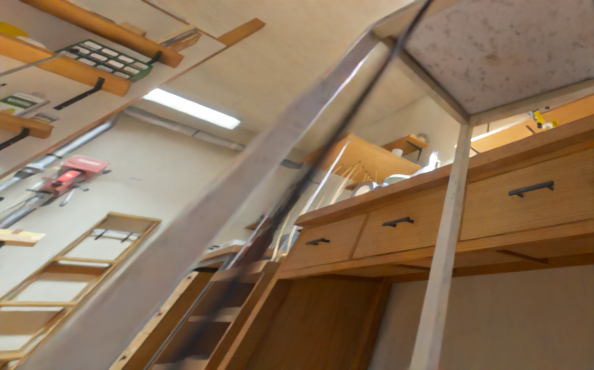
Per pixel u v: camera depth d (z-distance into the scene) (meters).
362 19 2.175
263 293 0.959
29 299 1.917
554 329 0.846
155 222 2.519
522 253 0.792
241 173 0.208
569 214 0.508
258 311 0.899
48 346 0.131
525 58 0.489
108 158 2.450
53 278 2.018
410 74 0.480
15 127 1.079
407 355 1.061
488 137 1.438
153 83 1.503
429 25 0.430
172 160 2.774
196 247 0.174
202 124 3.087
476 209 0.651
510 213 0.586
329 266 0.840
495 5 0.403
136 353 1.464
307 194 2.933
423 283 1.251
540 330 0.865
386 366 1.079
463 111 0.605
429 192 0.804
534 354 0.831
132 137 2.618
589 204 0.499
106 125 2.424
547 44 0.464
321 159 0.081
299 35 2.290
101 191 2.347
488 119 0.596
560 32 0.444
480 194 0.677
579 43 0.463
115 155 2.489
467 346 0.957
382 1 2.052
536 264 0.958
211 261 1.484
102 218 2.254
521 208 0.579
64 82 1.258
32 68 1.203
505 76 0.526
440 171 0.774
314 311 1.084
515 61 0.494
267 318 0.910
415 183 0.806
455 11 0.411
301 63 2.545
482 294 1.055
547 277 0.961
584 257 0.884
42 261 2.010
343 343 1.120
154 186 2.604
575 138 0.591
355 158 1.738
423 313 0.343
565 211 0.517
